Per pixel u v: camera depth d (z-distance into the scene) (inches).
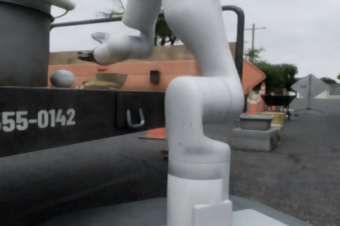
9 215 48.01
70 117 18.20
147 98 25.81
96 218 23.98
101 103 20.64
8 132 14.74
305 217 48.99
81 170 76.49
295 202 55.82
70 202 54.10
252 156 97.23
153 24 26.95
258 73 177.83
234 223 22.68
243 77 182.31
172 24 20.13
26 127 15.58
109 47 27.66
